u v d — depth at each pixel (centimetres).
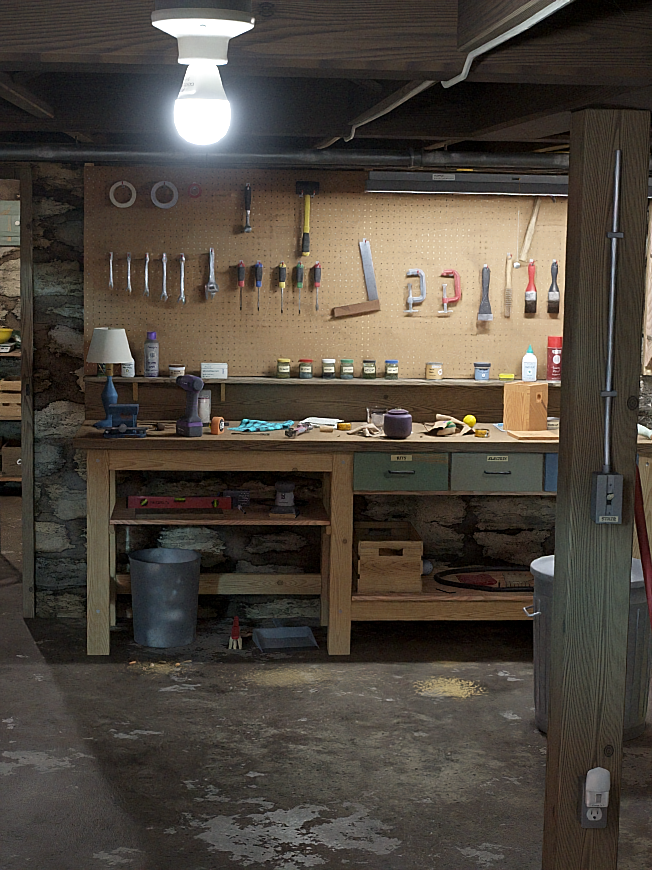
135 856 446.8
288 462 645.6
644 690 557.9
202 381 640.2
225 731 557.4
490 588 667.1
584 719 343.5
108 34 245.9
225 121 174.0
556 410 707.9
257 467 644.9
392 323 696.9
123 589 696.5
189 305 689.3
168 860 444.5
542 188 639.3
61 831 463.7
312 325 694.4
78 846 453.0
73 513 704.7
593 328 332.0
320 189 686.7
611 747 344.8
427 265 694.6
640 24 251.7
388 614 659.3
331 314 694.4
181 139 697.0
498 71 252.1
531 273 696.2
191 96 172.5
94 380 680.6
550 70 252.3
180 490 705.5
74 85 440.9
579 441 335.0
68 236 687.2
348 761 528.9
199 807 485.0
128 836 461.1
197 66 173.0
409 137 459.7
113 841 457.2
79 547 708.1
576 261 332.9
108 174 679.2
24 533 702.5
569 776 345.0
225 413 697.2
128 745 540.6
